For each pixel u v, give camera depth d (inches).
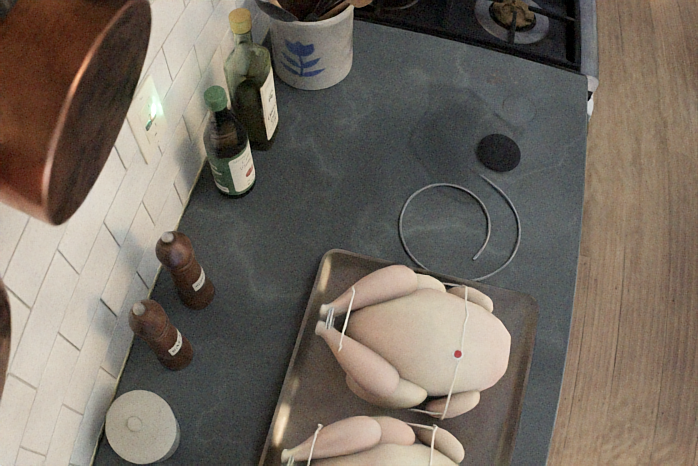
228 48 40.00
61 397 27.48
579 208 39.91
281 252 38.27
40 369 25.04
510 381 34.54
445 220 39.38
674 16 101.80
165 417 30.86
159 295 36.85
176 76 33.26
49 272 24.66
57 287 25.60
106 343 31.98
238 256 38.11
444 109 43.41
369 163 41.24
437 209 39.73
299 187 40.36
